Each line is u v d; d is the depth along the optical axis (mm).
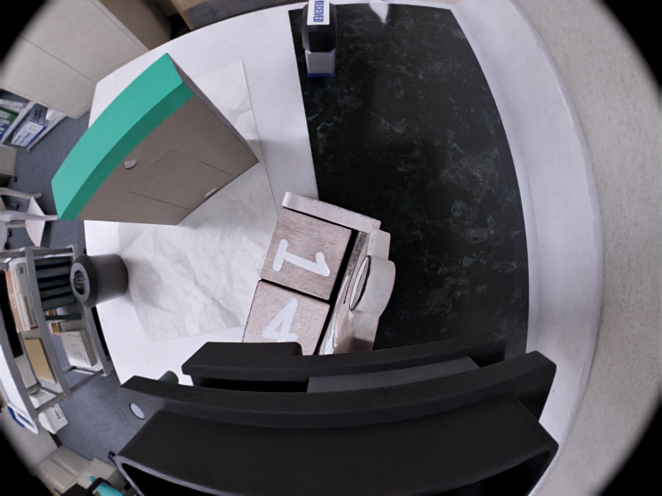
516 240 257
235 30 255
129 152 117
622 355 120
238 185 262
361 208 259
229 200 263
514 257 257
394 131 256
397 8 248
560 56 143
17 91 519
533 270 259
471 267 259
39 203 1209
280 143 260
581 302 180
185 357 271
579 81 135
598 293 159
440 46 249
